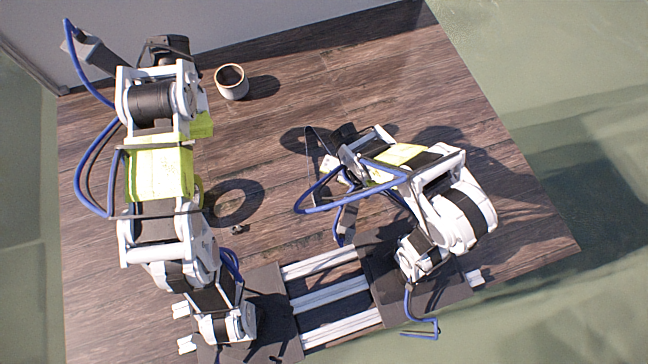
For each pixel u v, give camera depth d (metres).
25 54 0.864
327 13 1.069
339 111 0.955
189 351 0.701
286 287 0.775
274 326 0.702
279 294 0.735
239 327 0.574
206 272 0.462
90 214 0.848
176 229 0.377
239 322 0.578
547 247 0.802
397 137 0.921
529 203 0.844
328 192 0.863
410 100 0.966
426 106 0.958
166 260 0.415
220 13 0.948
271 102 0.969
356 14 1.096
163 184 0.390
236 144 0.919
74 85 0.996
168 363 0.718
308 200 0.855
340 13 1.086
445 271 0.740
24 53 0.861
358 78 0.998
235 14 0.966
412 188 0.427
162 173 0.392
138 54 0.977
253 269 0.756
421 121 0.939
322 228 0.827
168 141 0.400
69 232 0.831
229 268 0.550
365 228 0.826
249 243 0.815
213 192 0.866
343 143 0.670
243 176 0.882
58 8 0.794
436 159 0.453
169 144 0.395
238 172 0.887
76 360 0.722
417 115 0.947
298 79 0.999
